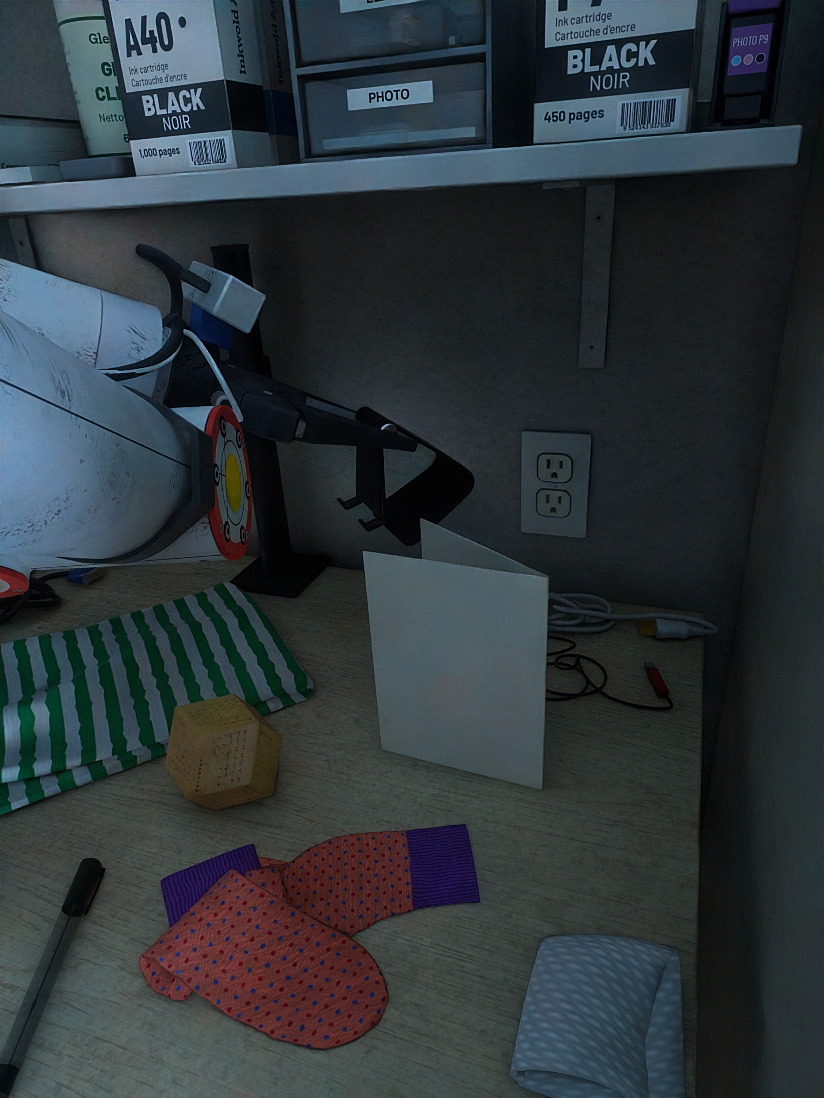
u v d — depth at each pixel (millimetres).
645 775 543
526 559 809
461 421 764
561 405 721
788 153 364
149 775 572
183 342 444
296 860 488
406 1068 370
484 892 460
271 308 783
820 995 269
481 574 475
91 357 404
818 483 383
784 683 417
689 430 689
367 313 748
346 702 641
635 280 649
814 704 333
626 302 659
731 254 615
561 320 686
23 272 394
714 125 384
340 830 512
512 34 450
